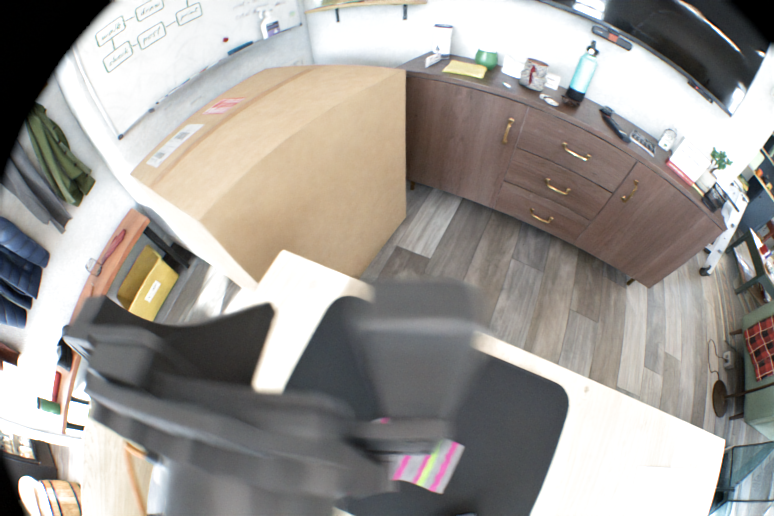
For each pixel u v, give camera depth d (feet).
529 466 0.905
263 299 1.125
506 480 0.885
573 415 0.991
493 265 4.090
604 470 0.896
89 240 2.006
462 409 0.984
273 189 1.646
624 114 2.459
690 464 0.863
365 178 2.677
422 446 0.301
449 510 0.839
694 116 1.675
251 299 1.122
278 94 1.846
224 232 1.433
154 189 1.363
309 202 2.098
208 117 1.799
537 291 3.960
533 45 2.222
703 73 0.939
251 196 1.496
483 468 0.902
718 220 1.865
